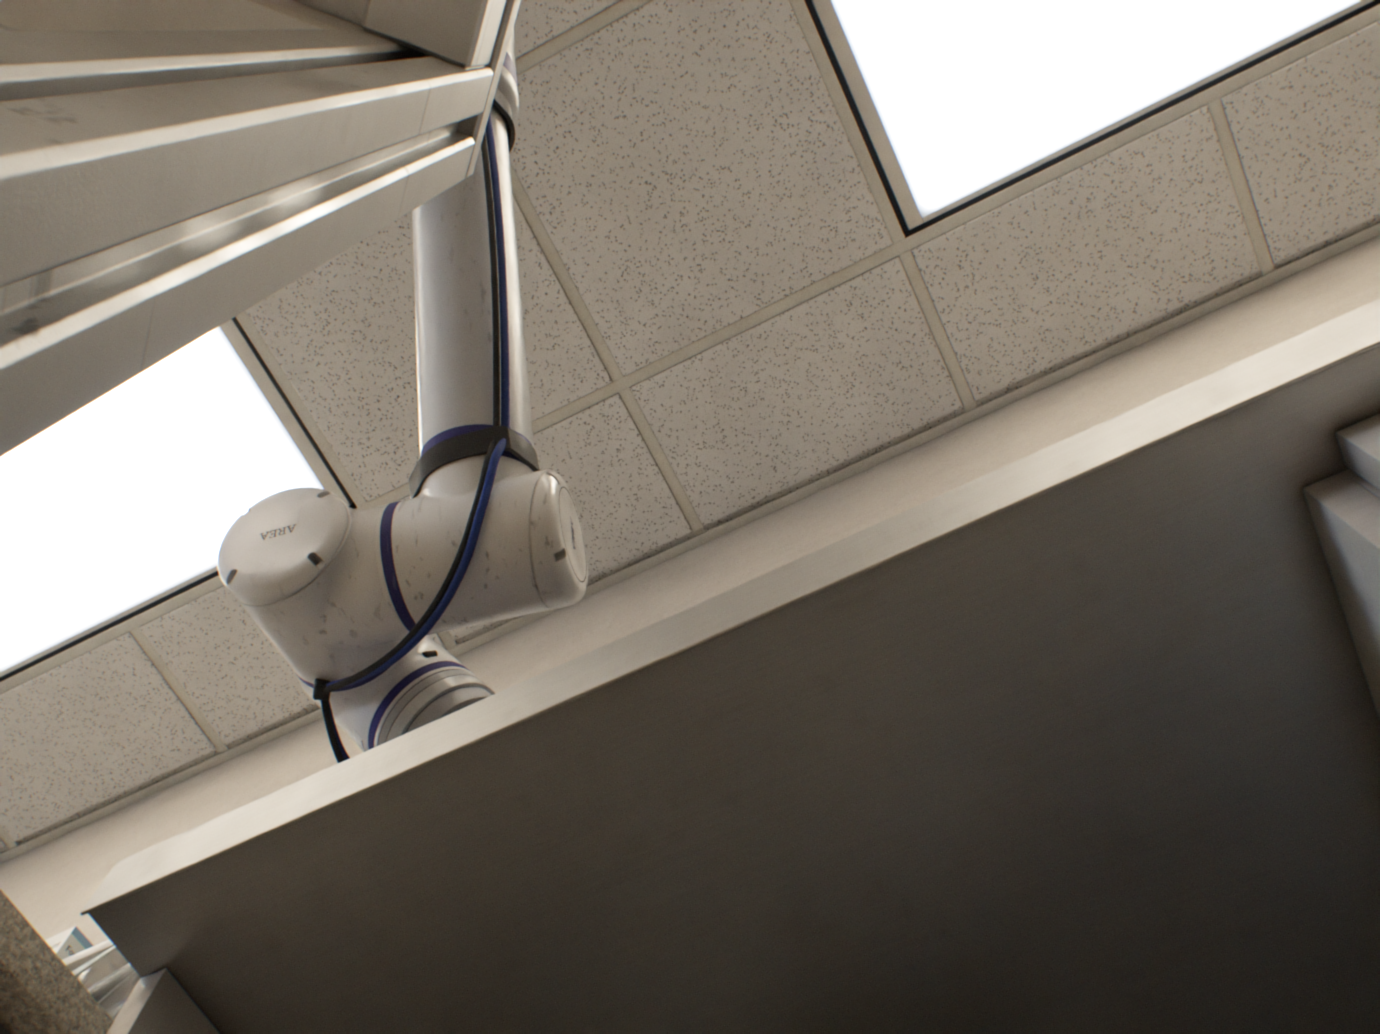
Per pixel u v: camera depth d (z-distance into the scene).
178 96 0.197
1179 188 2.297
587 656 0.627
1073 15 2.201
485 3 0.384
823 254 2.357
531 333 2.427
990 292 2.377
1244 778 0.607
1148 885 0.632
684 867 0.634
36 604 2.691
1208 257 2.343
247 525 0.878
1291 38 2.208
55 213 0.148
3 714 2.785
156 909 0.652
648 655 0.593
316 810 0.621
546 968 0.661
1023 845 0.624
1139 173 2.288
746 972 0.659
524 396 0.946
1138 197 2.305
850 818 0.621
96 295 0.175
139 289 0.184
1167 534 0.559
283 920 0.653
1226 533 0.558
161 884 0.646
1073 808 0.615
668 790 0.617
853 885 0.636
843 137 2.276
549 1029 0.677
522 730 0.605
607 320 2.414
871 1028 0.672
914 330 2.408
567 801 0.620
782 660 0.588
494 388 0.904
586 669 0.614
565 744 0.608
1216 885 0.631
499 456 0.875
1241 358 2.141
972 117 2.269
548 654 2.464
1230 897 0.634
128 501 2.595
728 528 2.578
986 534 0.561
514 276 1.002
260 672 2.729
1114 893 0.634
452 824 0.627
